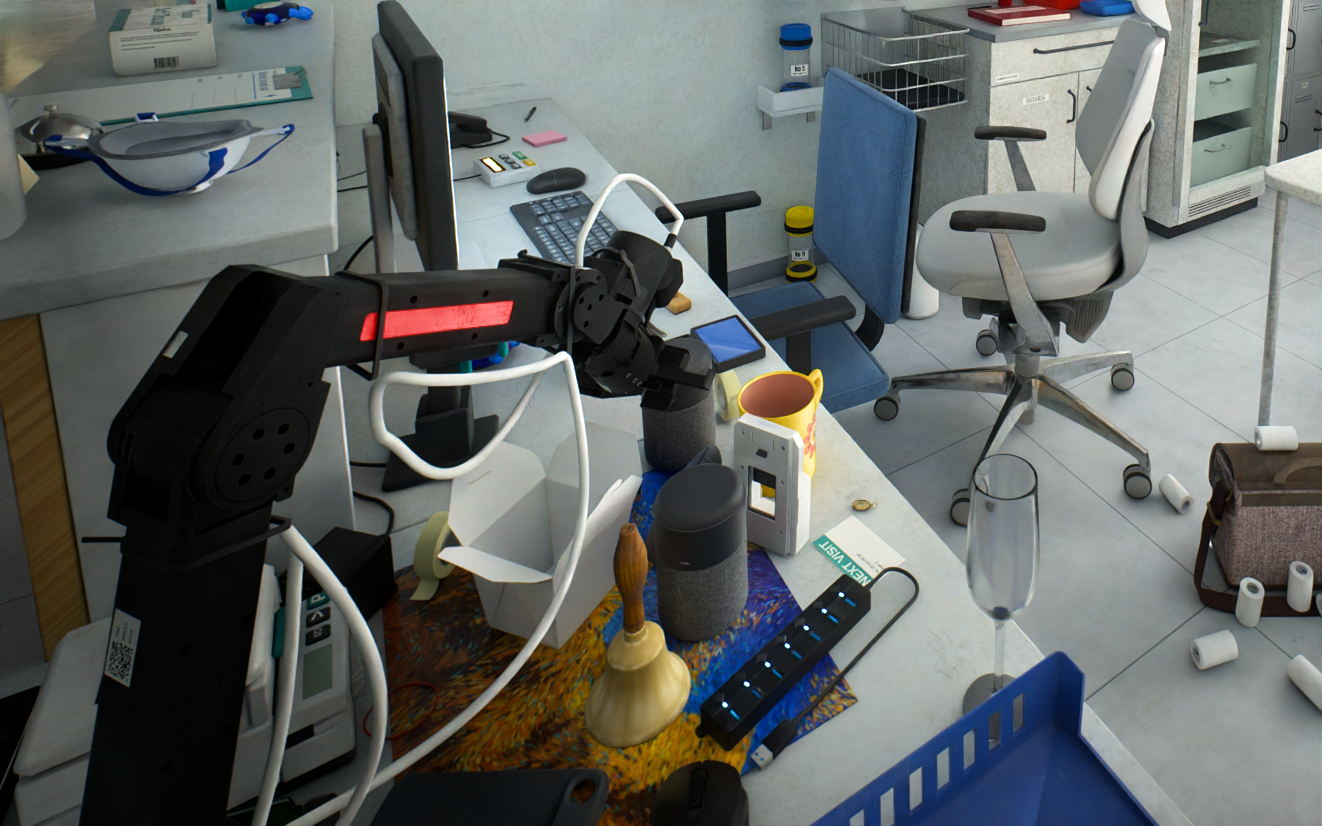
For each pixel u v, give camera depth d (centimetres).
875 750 67.5
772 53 285.2
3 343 69.2
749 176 286.5
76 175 90.0
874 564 85.2
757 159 287.4
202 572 46.8
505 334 65.3
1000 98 281.7
